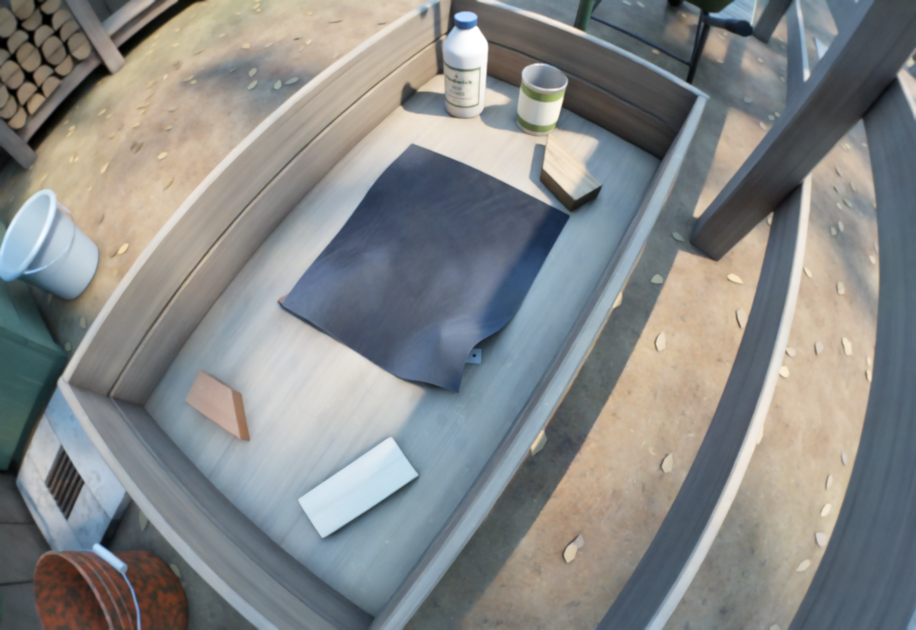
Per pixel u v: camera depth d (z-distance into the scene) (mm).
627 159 658
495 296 572
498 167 647
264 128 467
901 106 265
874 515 176
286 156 536
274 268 593
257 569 372
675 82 504
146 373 501
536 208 619
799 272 510
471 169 644
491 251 595
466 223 611
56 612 438
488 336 511
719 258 902
